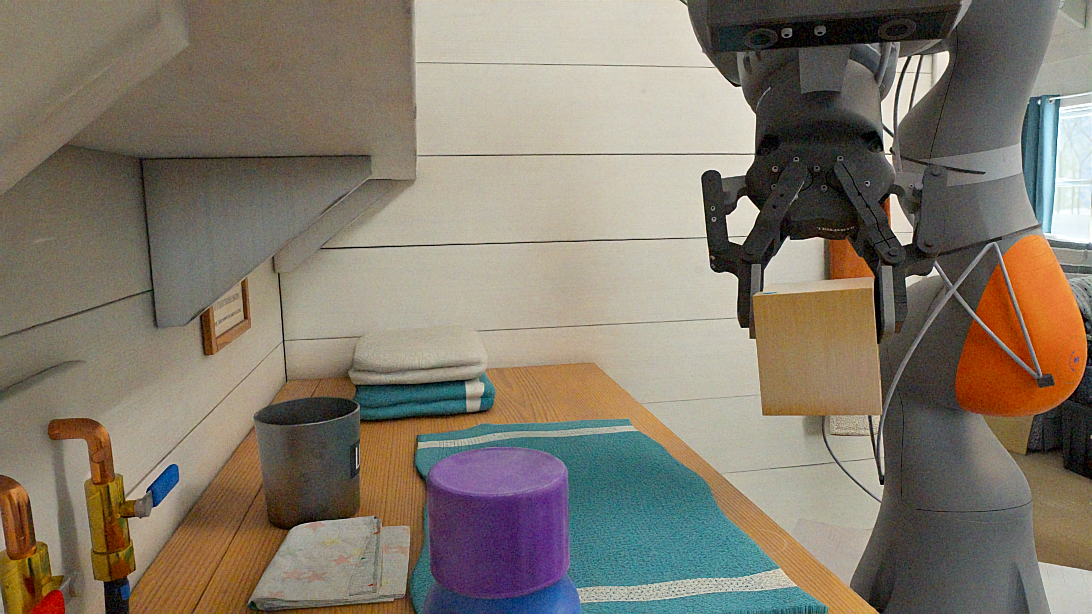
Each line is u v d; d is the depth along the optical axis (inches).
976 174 30.39
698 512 33.13
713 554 29.23
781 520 72.40
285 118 18.66
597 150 63.92
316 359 62.00
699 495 34.98
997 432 142.61
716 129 65.63
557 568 10.84
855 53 16.71
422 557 29.28
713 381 69.00
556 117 62.87
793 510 72.49
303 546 29.96
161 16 5.71
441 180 61.86
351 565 28.56
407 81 13.65
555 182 63.65
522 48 61.54
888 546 35.46
